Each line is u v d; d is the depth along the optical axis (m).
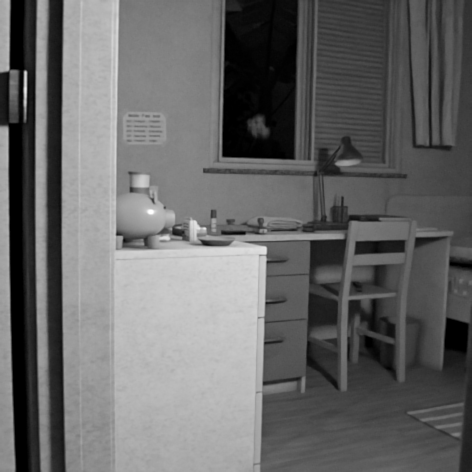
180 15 3.223
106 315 1.133
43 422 1.102
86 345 1.123
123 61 3.123
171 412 1.535
